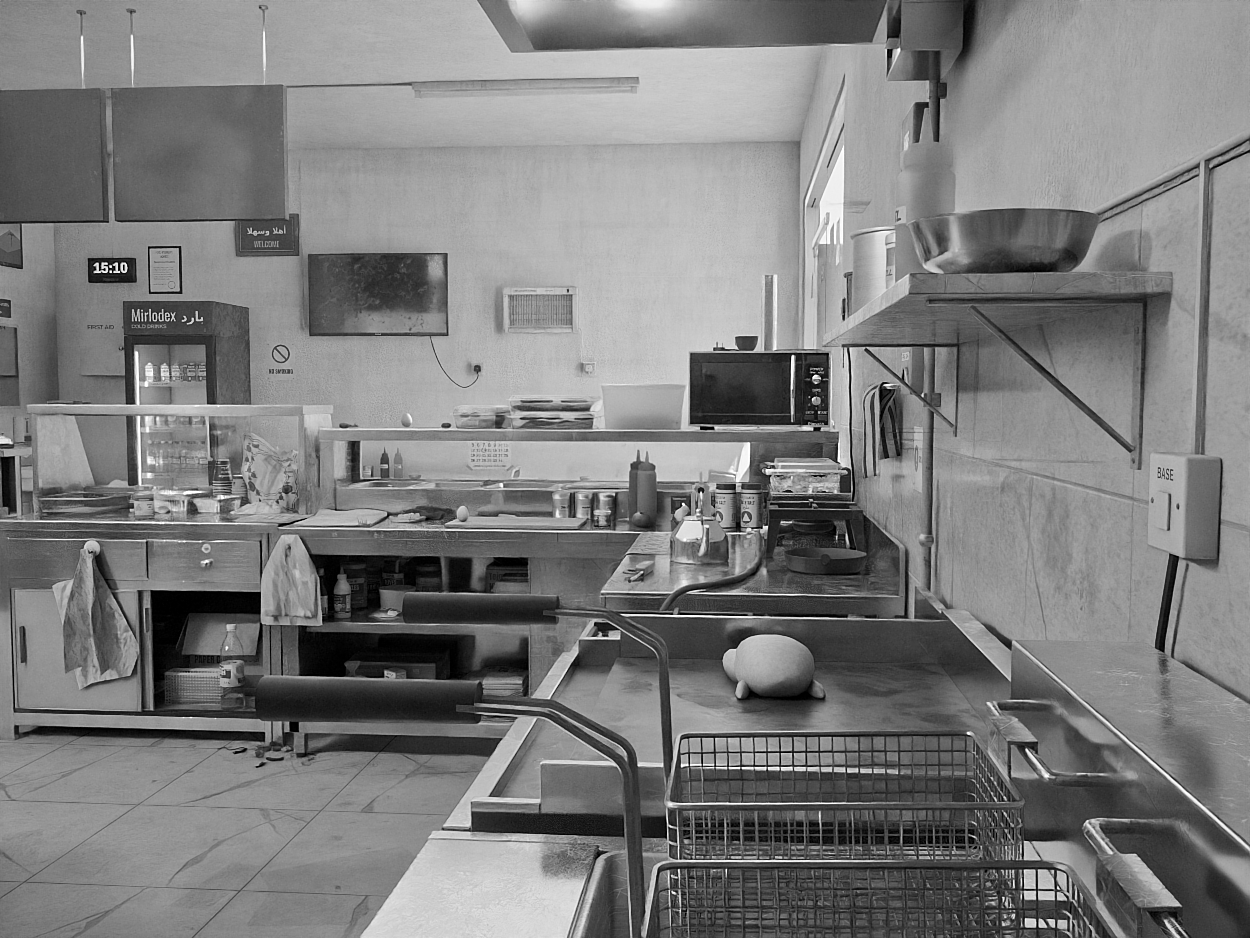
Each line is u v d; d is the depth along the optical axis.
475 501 4.510
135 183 5.158
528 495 4.491
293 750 4.313
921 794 1.117
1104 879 0.653
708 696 1.680
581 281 7.916
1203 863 0.621
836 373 7.407
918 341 2.002
